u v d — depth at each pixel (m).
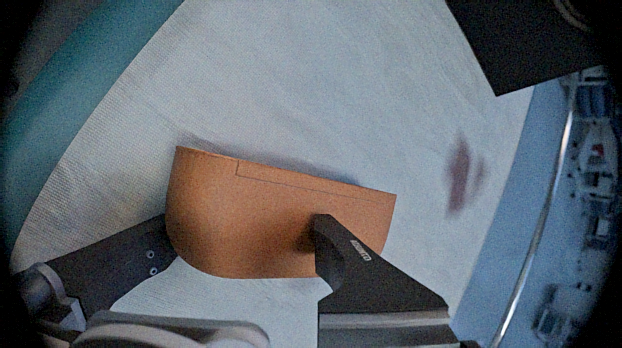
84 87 0.137
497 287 2.498
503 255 2.477
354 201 0.177
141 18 0.148
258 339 0.060
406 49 0.268
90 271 0.102
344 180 0.240
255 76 0.187
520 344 3.420
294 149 0.209
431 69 0.293
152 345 0.052
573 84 0.494
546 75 0.312
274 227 0.147
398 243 0.290
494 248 2.327
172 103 0.160
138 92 0.150
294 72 0.203
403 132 0.277
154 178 0.159
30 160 0.125
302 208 0.156
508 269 2.610
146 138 0.155
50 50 0.395
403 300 0.087
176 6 0.158
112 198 0.147
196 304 0.179
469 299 2.165
